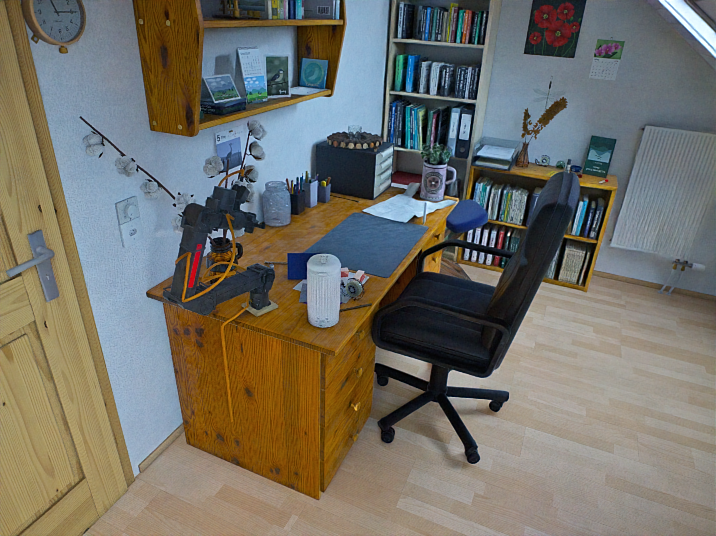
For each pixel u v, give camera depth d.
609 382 2.559
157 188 1.503
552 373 2.606
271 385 1.704
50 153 1.304
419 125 3.404
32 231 1.290
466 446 2.025
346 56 2.780
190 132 1.550
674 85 2.953
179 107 1.527
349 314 1.653
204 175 1.913
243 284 1.529
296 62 2.326
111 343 1.668
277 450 1.845
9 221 1.227
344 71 2.799
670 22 2.735
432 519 1.826
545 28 3.097
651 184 3.144
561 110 3.262
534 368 2.637
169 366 1.975
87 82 1.370
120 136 1.514
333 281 1.509
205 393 1.879
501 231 3.495
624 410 2.379
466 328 1.885
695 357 2.781
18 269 1.212
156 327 1.855
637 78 3.016
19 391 1.359
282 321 1.599
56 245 1.364
